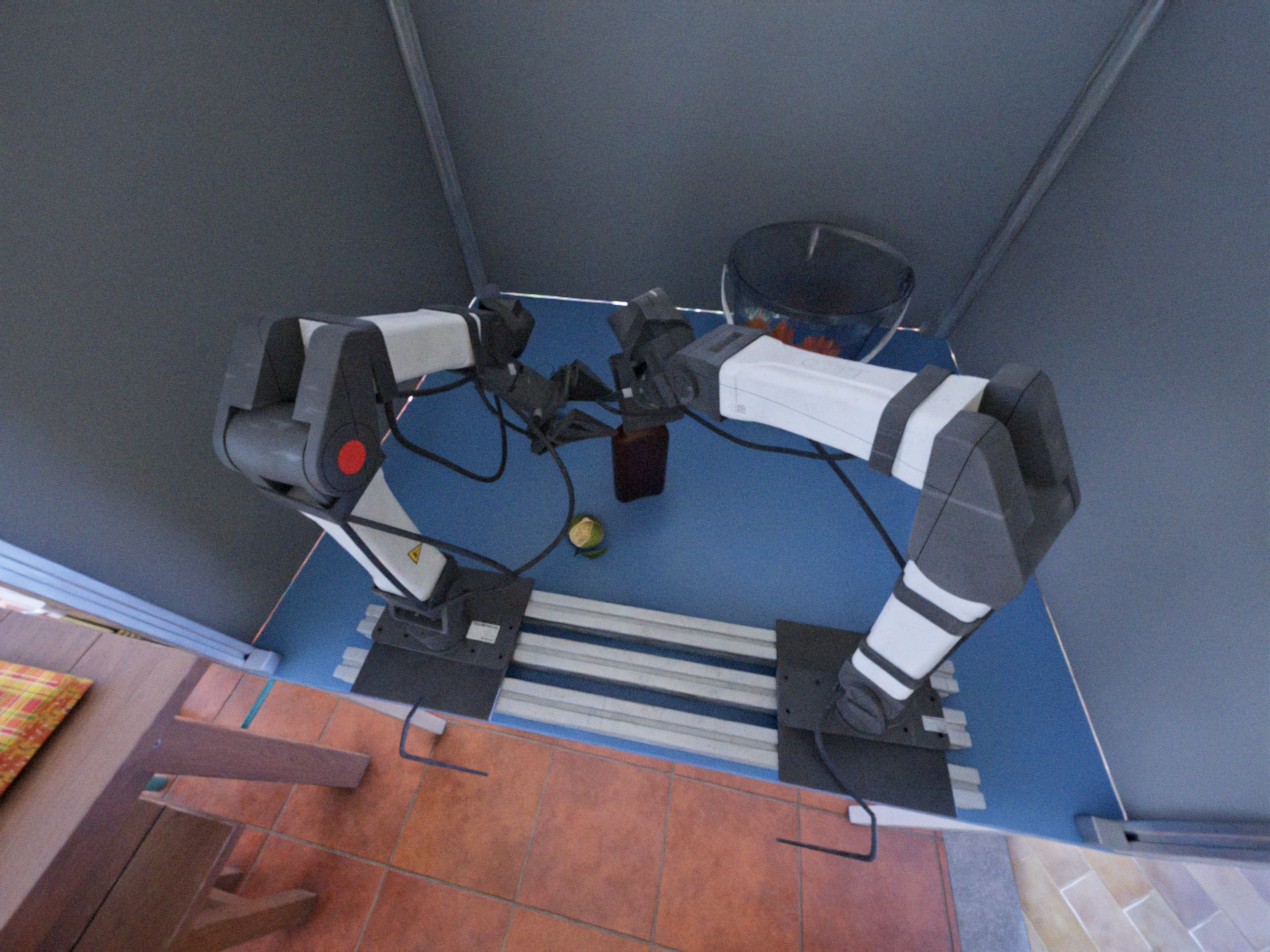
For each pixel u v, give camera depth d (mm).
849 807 1153
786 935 1035
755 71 780
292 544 734
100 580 491
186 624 557
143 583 532
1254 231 495
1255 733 439
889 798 521
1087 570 637
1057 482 278
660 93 827
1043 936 1026
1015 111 762
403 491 845
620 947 1028
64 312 435
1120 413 619
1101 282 677
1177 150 590
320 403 315
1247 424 478
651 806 1179
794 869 1101
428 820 1171
